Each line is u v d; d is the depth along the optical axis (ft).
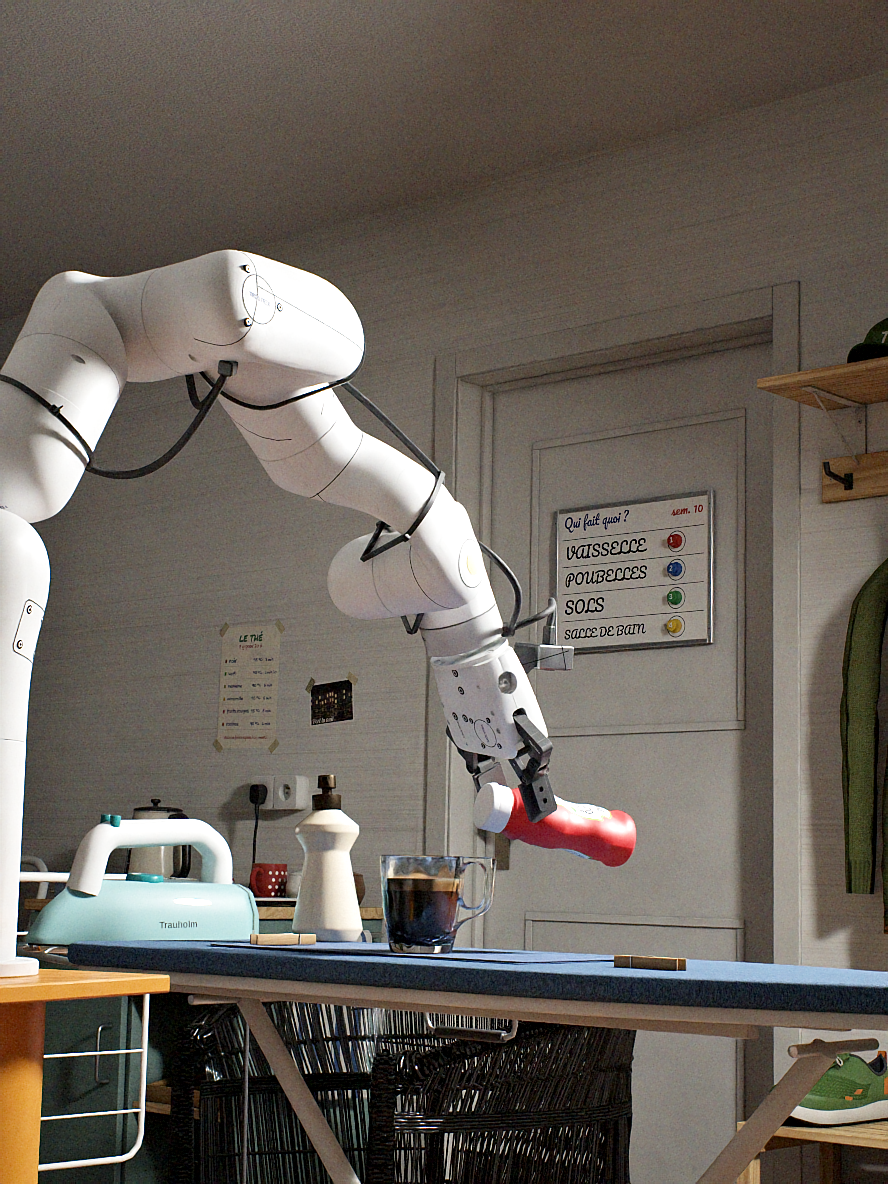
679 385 14.231
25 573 4.471
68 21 12.501
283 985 6.008
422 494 5.681
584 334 14.371
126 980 4.450
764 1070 13.126
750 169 13.603
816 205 13.214
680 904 13.716
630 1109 11.308
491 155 14.662
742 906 13.384
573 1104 10.746
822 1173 12.208
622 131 14.136
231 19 12.420
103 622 17.704
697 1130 13.416
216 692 16.602
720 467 13.914
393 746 15.194
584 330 14.375
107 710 17.525
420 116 13.939
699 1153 13.384
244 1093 7.573
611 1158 11.022
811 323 13.134
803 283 13.211
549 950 14.422
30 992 4.145
